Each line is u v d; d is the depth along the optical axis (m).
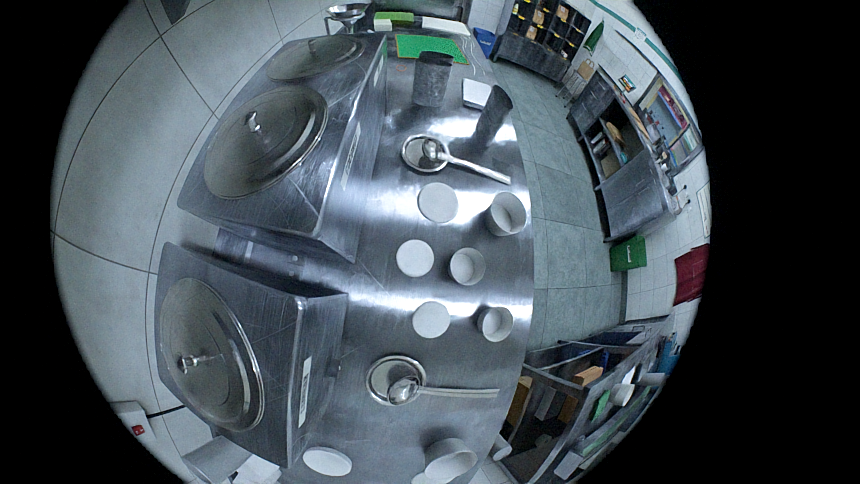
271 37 0.320
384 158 0.485
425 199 0.439
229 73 0.257
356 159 0.285
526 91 1.890
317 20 0.468
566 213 1.306
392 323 0.359
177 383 0.101
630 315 0.709
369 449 0.243
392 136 0.510
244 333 0.141
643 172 0.615
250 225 0.183
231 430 0.091
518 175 0.463
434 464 0.203
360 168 0.322
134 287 0.124
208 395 0.104
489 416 0.259
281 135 0.209
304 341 0.162
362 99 0.248
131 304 0.110
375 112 0.372
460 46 0.733
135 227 0.137
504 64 2.132
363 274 0.394
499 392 0.282
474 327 0.346
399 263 0.394
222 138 0.218
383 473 0.203
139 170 0.135
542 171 1.452
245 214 0.185
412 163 0.467
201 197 0.196
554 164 1.481
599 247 1.169
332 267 0.400
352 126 0.228
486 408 0.270
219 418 0.093
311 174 0.197
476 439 0.233
